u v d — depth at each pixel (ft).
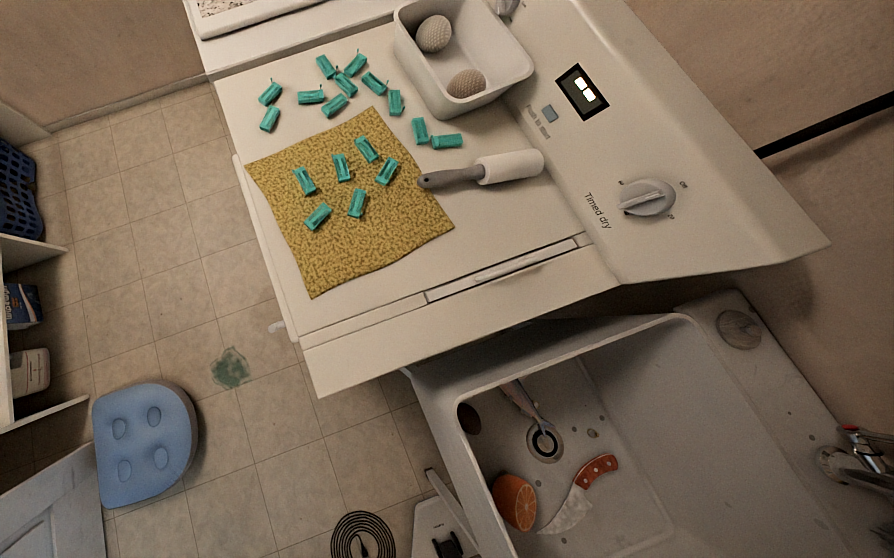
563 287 1.789
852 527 1.578
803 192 1.559
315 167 2.069
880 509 1.590
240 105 2.238
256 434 4.319
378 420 4.280
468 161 2.026
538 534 2.439
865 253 1.448
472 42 2.165
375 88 2.157
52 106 5.340
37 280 5.085
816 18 1.367
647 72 1.499
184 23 4.780
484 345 2.750
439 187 1.990
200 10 2.406
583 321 2.381
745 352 1.808
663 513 2.428
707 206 1.395
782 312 1.770
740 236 1.331
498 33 1.970
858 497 1.607
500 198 1.948
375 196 1.991
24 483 3.340
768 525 1.832
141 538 4.077
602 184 1.723
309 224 1.919
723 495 2.006
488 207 1.937
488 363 2.218
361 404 4.343
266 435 4.309
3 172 4.879
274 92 2.195
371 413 4.307
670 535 2.381
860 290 1.496
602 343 1.862
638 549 2.370
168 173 5.466
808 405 1.723
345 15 2.399
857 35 1.292
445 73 2.206
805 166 1.527
